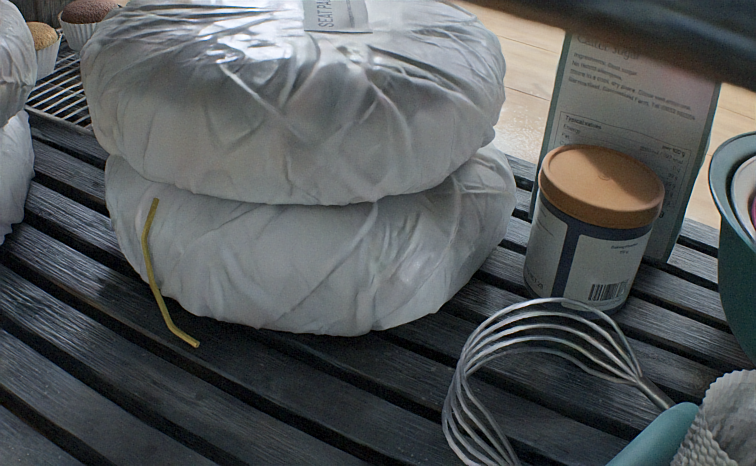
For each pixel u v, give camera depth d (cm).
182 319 46.0
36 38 64.7
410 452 39.3
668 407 40.4
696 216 80.3
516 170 64.0
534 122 94.9
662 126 49.9
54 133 63.2
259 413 40.6
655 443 36.8
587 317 48.7
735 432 35.6
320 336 45.9
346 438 40.0
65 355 42.7
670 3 6.5
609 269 46.4
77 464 36.2
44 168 58.5
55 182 57.5
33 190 55.9
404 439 40.0
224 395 41.4
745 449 35.7
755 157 47.4
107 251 50.7
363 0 50.4
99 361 42.3
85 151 61.1
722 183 43.4
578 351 46.5
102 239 51.7
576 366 45.4
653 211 44.9
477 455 37.8
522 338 44.7
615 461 36.3
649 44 6.9
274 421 40.2
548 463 40.0
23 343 42.7
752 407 34.5
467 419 41.4
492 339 42.9
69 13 70.3
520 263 53.5
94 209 56.3
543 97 101.4
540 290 49.3
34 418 39.4
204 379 43.9
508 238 55.8
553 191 45.8
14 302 45.5
